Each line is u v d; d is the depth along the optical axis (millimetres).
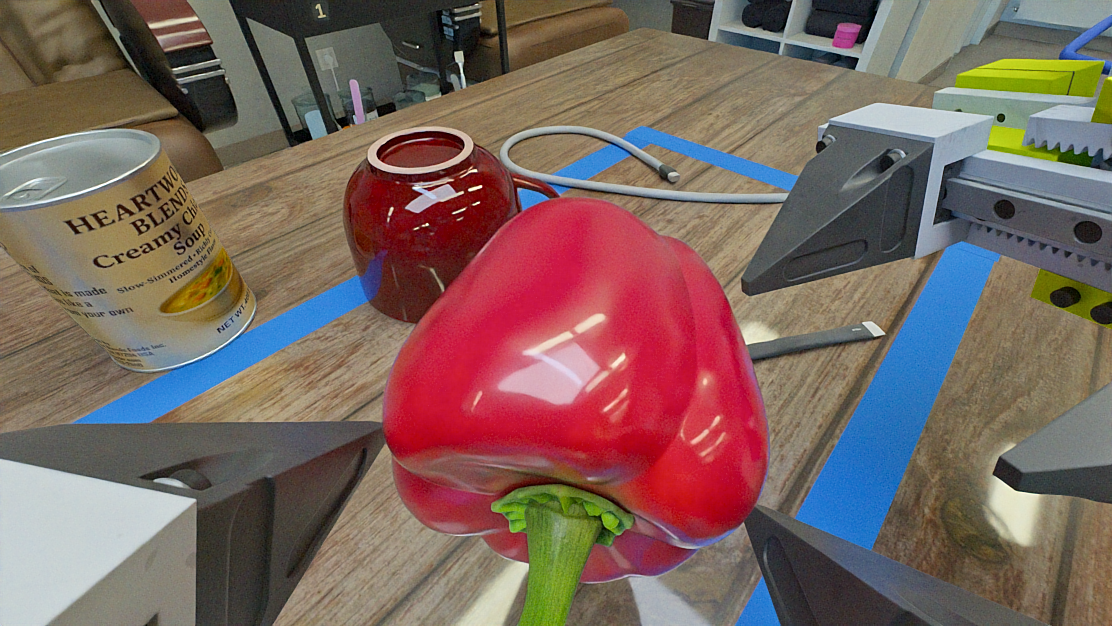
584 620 189
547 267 90
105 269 234
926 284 331
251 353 291
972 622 70
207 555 54
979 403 260
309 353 290
